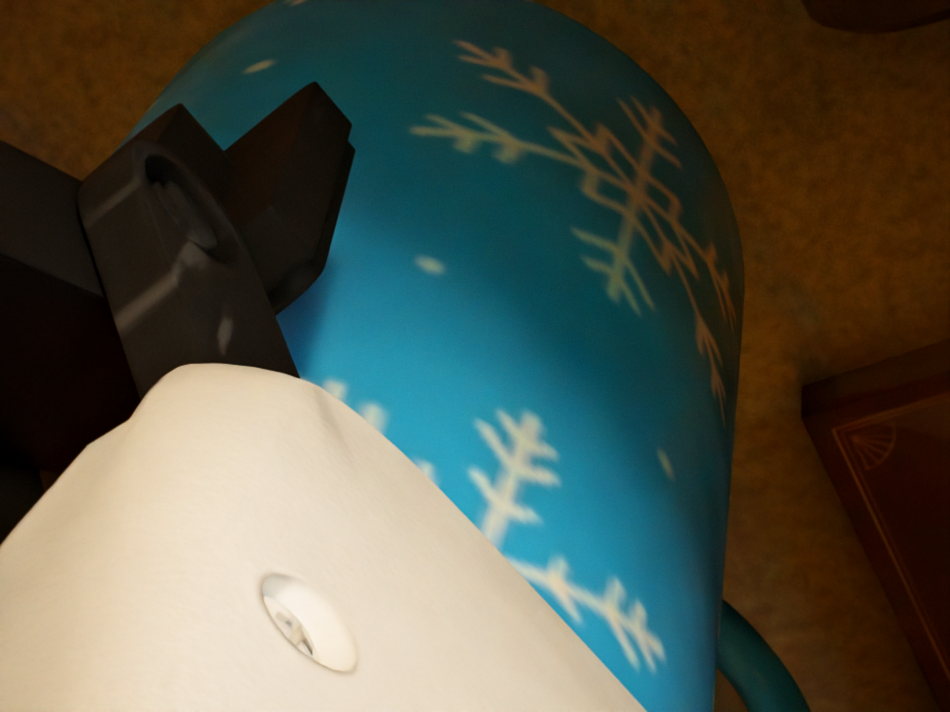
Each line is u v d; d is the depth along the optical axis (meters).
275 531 0.083
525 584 0.111
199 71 0.240
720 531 0.205
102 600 0.075
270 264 0.131
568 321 0.188
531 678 0.096
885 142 0.446
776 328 0.478
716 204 0.248
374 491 0.097
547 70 0.232
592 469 0.173
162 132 0.146
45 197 0.119
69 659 0.071
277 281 0.132
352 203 0.190
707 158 0.253
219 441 0.089
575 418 0.176
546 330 0.184
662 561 0.176
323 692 0.076
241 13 0.456
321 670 0.077
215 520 0.081
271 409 0.095
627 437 0.183
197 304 0.113
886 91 0.439
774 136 0.450
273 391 0.097
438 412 0.164
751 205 0.461
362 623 0.083
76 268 0.116
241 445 0.089
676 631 0.174
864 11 0.346
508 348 0.177
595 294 0.196
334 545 0.087
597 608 0.160
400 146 0.203
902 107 0.441
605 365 0.188
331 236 0.142
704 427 0.206
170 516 0.081
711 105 0.449
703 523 0.195
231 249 0.127
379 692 0.079
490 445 0.164
